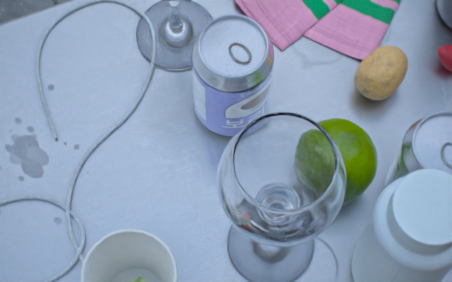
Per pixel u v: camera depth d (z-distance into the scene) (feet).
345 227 2.961
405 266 2.466
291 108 3.096
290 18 3.184
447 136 2.647
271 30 3.178
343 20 3.191
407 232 2.373
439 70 3.148
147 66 3.142
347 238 2.949
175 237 2.945
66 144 3.046
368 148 2.827
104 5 3.218
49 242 2.935
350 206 2.985
